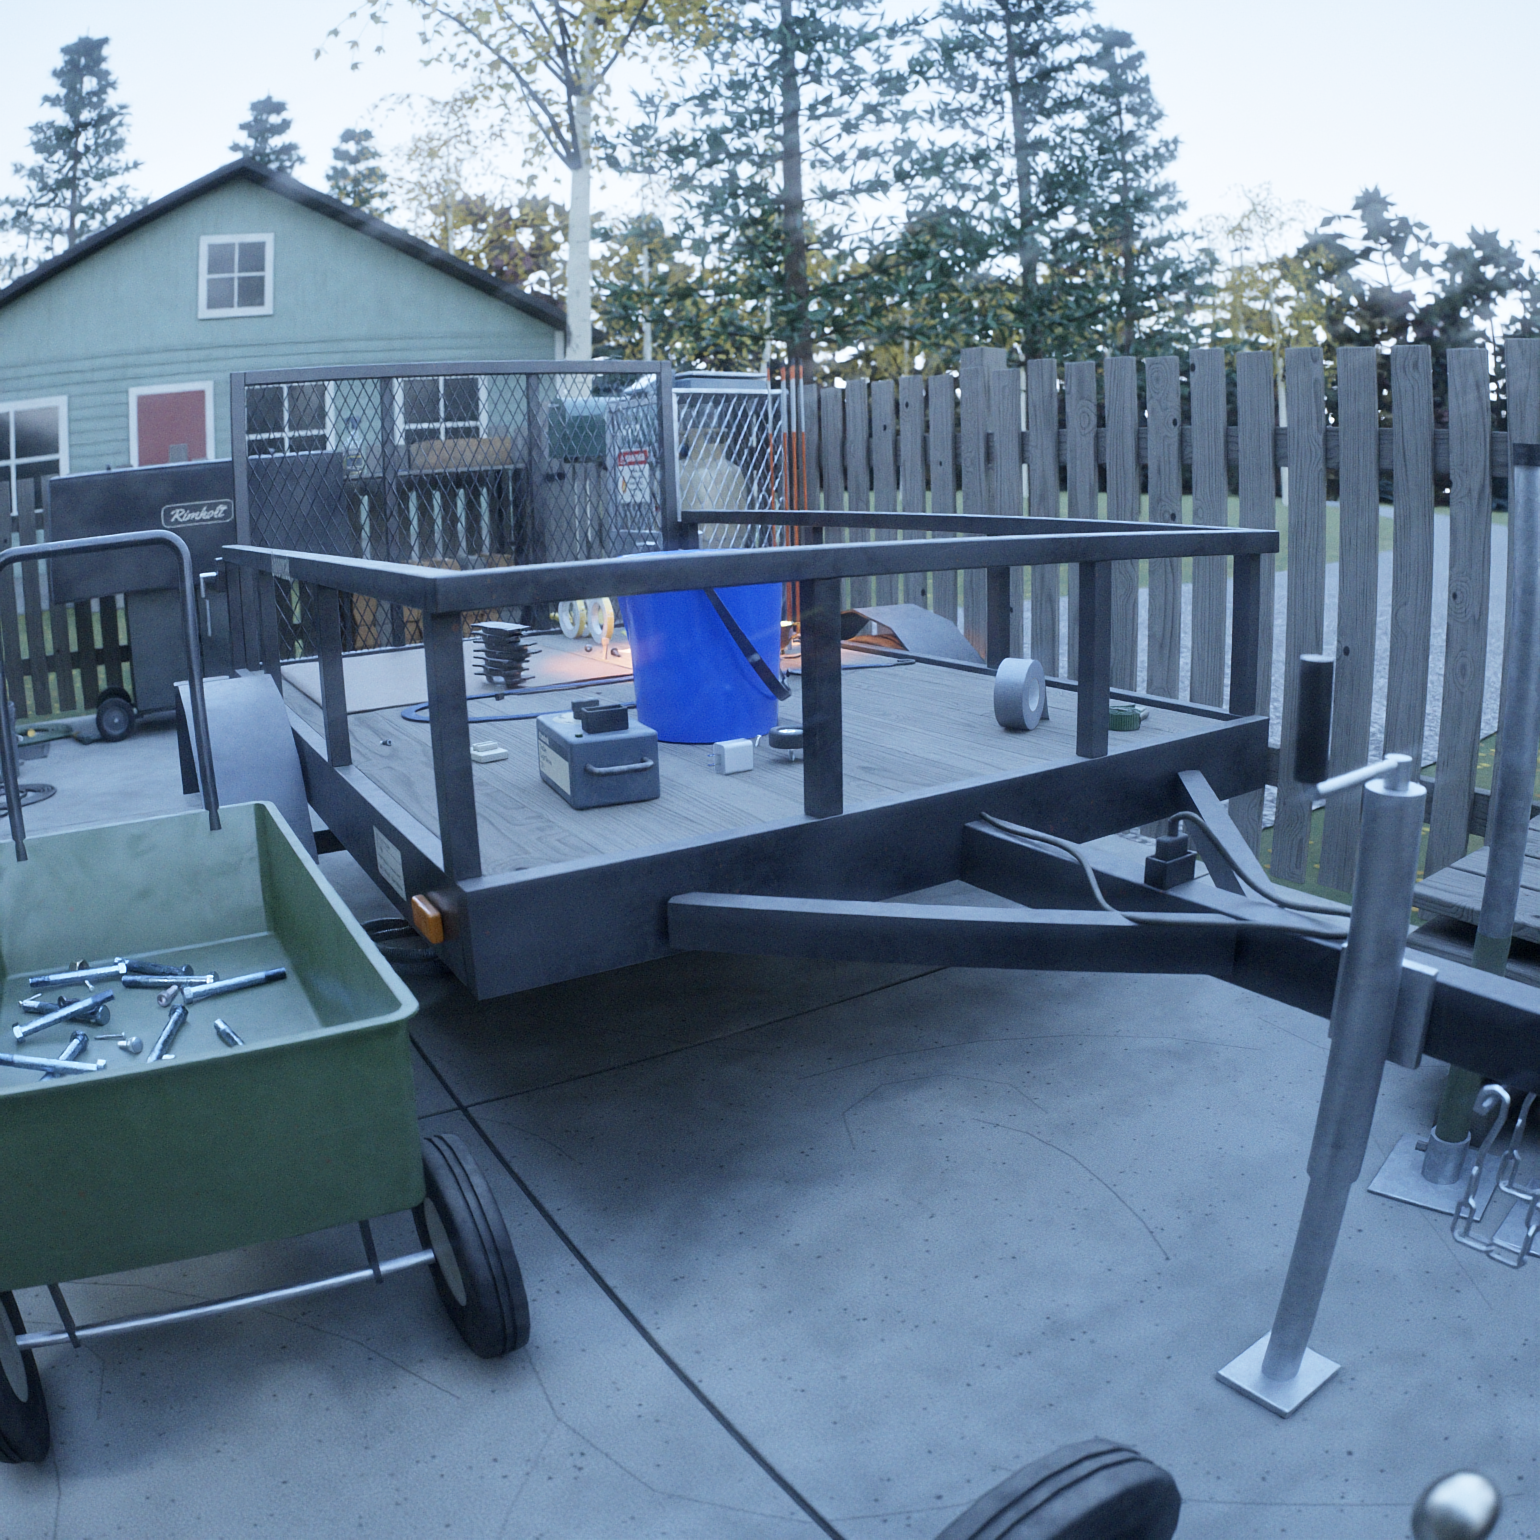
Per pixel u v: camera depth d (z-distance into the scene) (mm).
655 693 1730
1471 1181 810
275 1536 802
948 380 3031
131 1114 795
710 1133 1581
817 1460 953
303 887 1317
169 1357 1030
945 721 1842
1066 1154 1478
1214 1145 1458
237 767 1752
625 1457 958
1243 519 2313
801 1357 1109
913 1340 1128
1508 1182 877
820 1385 1063
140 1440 892
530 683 2273
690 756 1654
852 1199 1408
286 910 1473
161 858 1498
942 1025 1893
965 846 1406
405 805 1427
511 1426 994
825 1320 1170
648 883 1183
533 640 2943
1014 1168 1455
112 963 1461
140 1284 1150
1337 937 978
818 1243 1316
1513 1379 891
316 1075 880
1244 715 1754
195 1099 824
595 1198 1418
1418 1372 945
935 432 3109
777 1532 860
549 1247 1309
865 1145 1537
